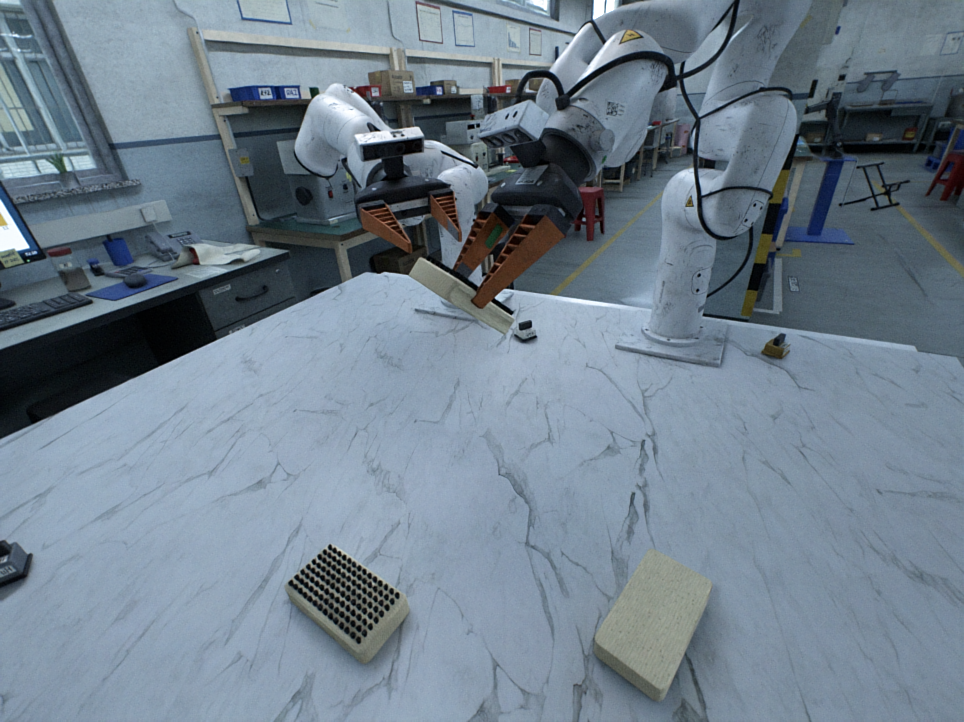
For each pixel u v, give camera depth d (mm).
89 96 1813
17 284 1717
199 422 760
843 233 4072
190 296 1670
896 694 363
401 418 734
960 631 401
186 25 2024
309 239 2260
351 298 1232
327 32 2648
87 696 400
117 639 443
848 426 648
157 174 2044
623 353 874
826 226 4353
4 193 1482
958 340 2348
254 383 863
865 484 554
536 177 436
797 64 1891
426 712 373
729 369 800
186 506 593
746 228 701
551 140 444
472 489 588
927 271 3197
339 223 2328
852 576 452
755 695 369
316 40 2559
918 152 8139
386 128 985
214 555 523
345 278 2253
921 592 434
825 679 376
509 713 369
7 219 1495
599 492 569
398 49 3106
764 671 384
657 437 654
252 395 825
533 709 370
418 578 481
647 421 687
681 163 8846
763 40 640
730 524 515
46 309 1388
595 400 744
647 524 522
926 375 746
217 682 403
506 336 970
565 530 522
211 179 2251
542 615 438
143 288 1563
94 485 640
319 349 972
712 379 776
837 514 518
